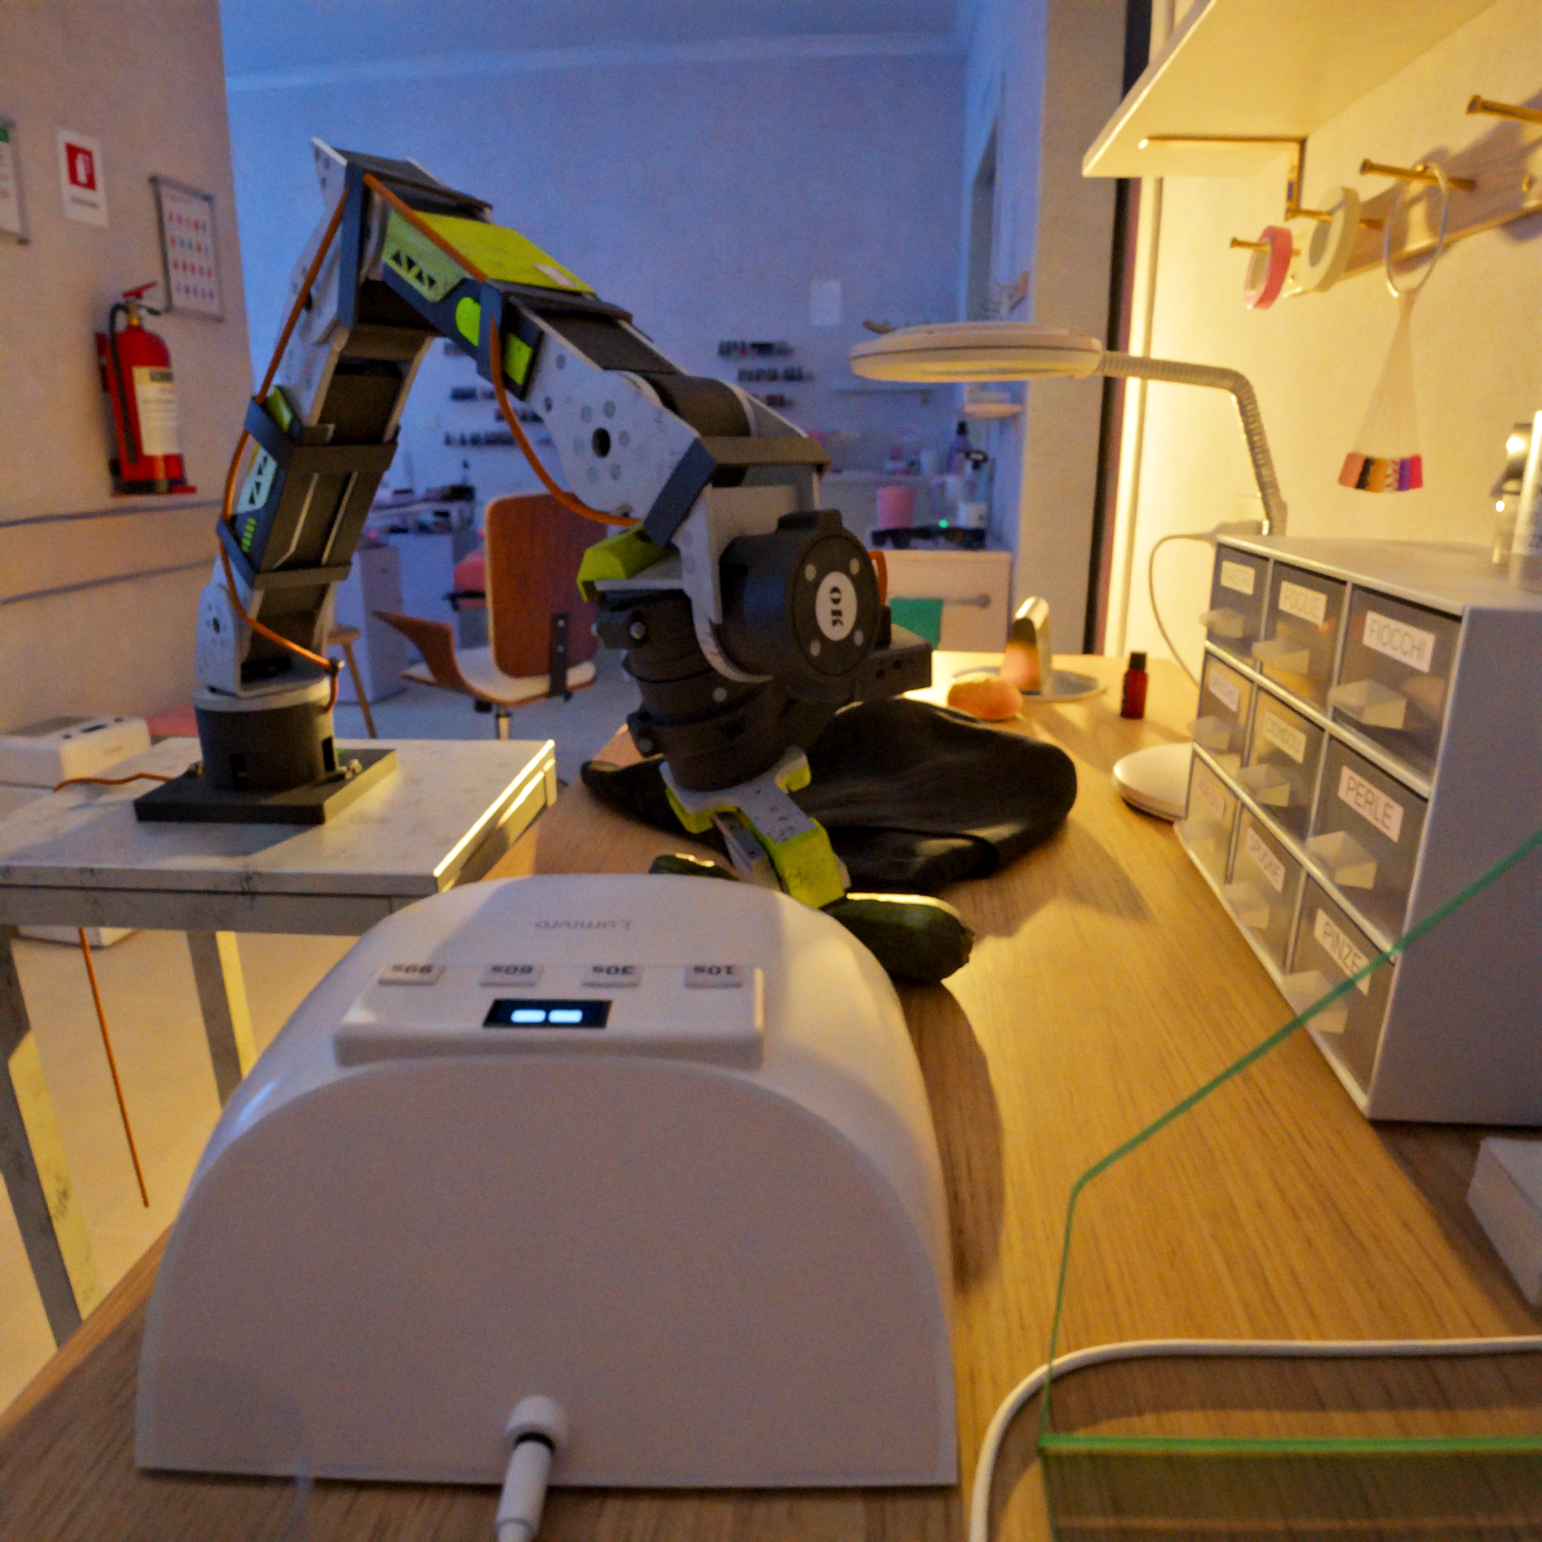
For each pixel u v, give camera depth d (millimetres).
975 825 663
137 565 2570
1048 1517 241
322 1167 256
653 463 399
